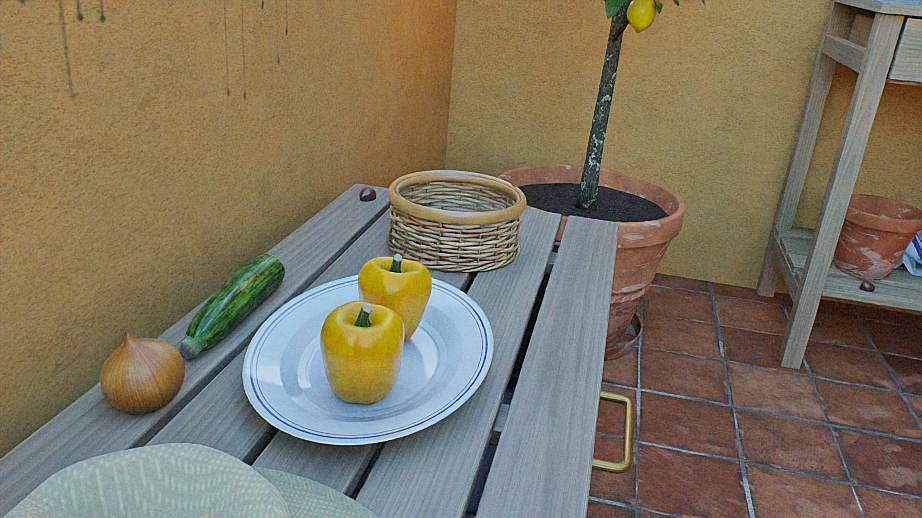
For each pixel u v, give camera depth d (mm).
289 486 609
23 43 659
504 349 857
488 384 786
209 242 1027
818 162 2120
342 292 908
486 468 1131
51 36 689
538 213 1303
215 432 677
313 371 774
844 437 1600
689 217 2261
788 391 1755
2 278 679
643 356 1854
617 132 2217
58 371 772
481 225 1023
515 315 938
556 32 2152
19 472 610
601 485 1393
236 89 1031
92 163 771
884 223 1757
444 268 1038
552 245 1179
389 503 610
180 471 460
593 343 887
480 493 1079
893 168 2082
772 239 2177
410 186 1152
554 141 2269
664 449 1510
